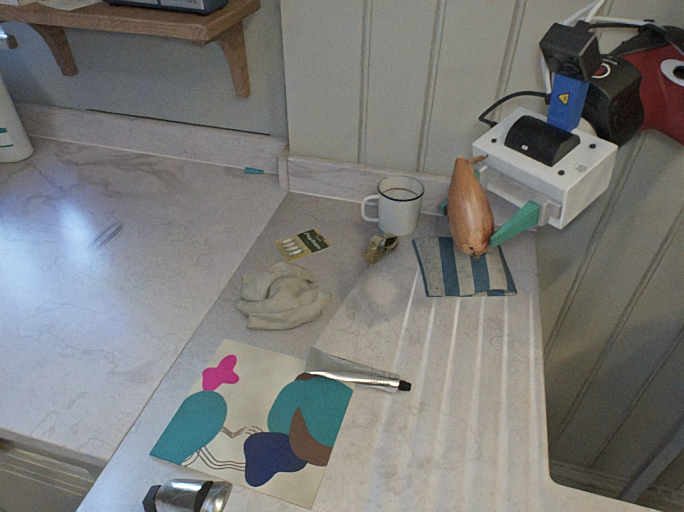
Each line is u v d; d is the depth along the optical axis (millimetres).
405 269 813
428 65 787
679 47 480
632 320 994
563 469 1359
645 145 774
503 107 796
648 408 1139
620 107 484
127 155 1099
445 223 913
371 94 842
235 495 528
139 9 762
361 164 929
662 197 819
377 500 525
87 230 885
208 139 1038
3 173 1033
